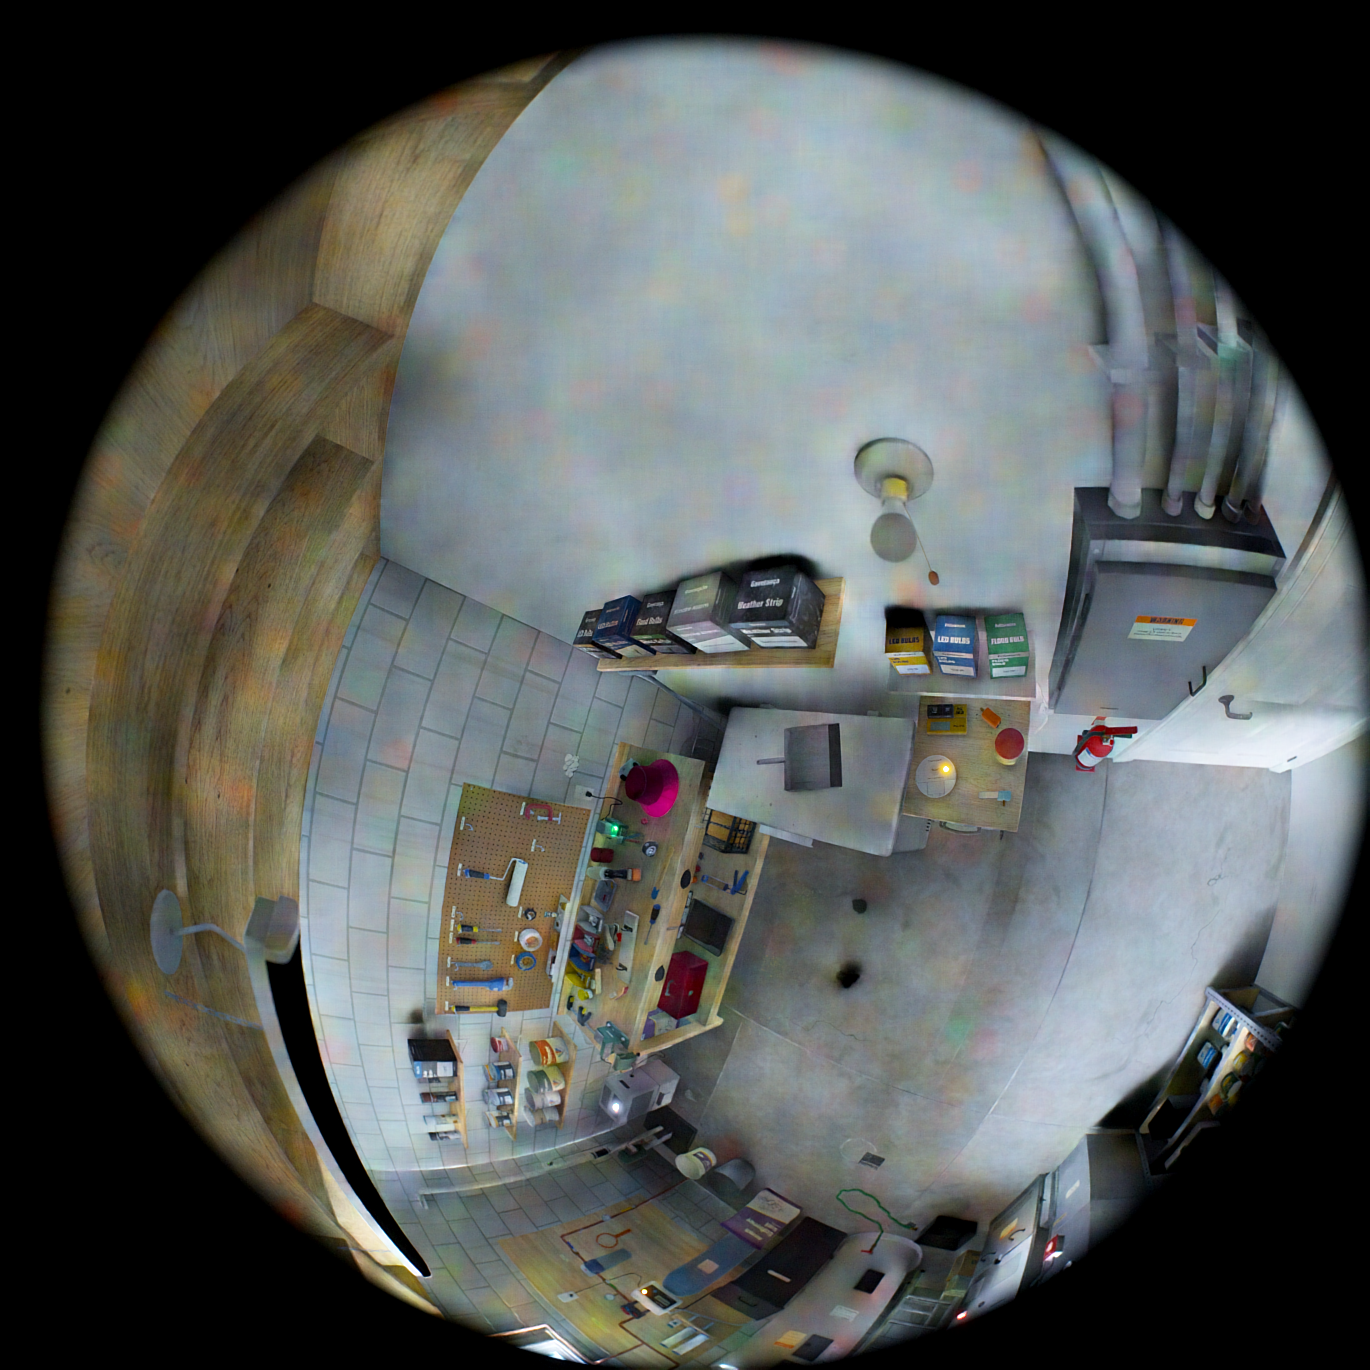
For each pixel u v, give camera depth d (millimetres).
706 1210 1108
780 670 1429
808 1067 1567
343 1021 822
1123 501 230
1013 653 569
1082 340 125
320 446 402
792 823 1389
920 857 1713
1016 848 1391
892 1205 677
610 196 126
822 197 111
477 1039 1346
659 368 362
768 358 321
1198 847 653
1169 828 820
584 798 1923
